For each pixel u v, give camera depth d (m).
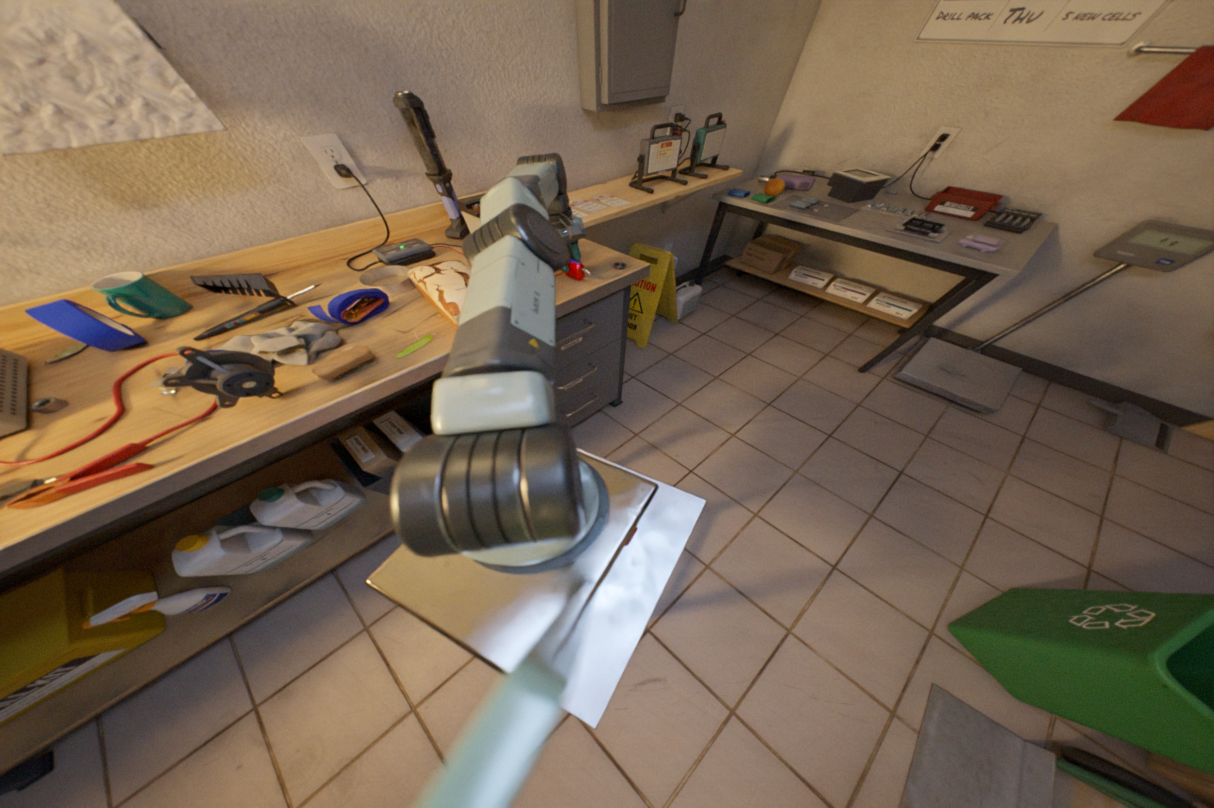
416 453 0.220
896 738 0.857
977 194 1.346
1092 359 1.535
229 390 0.456
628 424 1.515
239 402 0.545
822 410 1.568
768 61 1.356
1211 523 1.219
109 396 0.554
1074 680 0.744
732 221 2.122
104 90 0.467
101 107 0.475
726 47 1.185
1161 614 0.719
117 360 0.611
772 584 1.089
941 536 1.189
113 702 0.788
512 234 0.357
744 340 1.906
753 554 1.150
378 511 1.082
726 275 2.380
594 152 1.152
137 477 0.457
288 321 0.689
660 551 0.548
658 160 1.134
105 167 0.577
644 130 1.217
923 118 1.351
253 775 0.816
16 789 0.801
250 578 0.954
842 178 1.432
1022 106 1.185
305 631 1.007
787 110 1.607
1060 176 1.238
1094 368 1.553
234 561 0.854
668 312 1.926
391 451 1.121
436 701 0.904
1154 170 1.110
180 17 0.524
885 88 1.359
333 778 0.814
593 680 0.442
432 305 0.727
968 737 0.855
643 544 0.555
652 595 0.506
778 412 1.560
